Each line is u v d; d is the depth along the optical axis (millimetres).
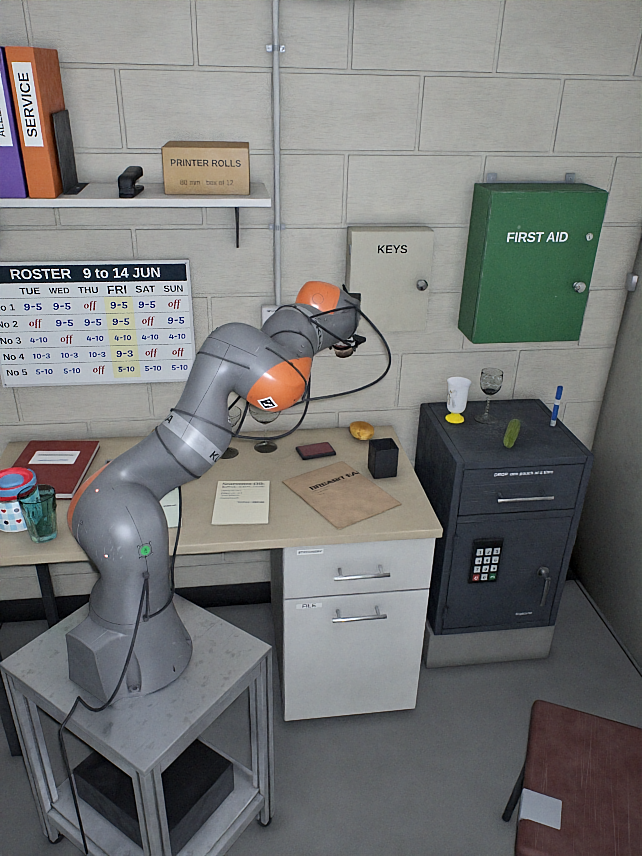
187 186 1718
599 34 1872
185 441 1354
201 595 2571
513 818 1891
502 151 1982
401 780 1985
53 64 1667
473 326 2077
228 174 1712
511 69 1883
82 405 2167
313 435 2266
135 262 1974
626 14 1858
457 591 2199
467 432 2134
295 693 2049
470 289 2080
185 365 2137
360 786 1966
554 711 1629
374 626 1966
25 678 1487
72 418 2183
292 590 1866
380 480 2027
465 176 1999
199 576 2536
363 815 1890
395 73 1853
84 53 1734
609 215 2110
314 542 1782
